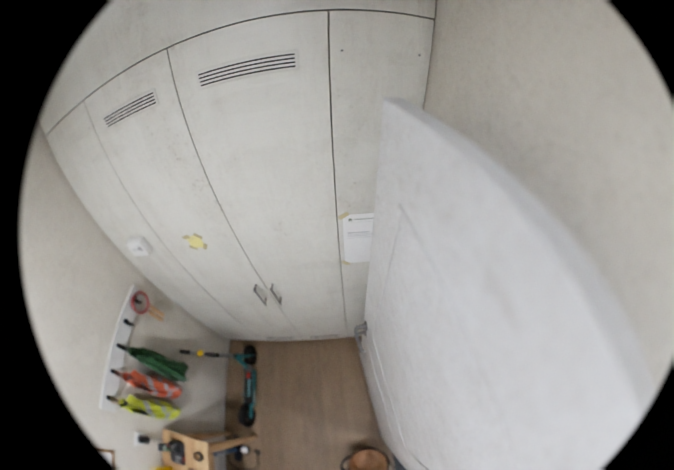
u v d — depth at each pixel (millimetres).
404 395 492
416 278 342
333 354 1822
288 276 1014
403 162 321
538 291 117
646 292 74
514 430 118
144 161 469
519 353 132
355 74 437
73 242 416
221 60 349
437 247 262
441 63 377
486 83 265
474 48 261
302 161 596
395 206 390
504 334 152
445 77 378
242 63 367
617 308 71
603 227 126
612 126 96
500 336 157
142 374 669
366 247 915
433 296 288
